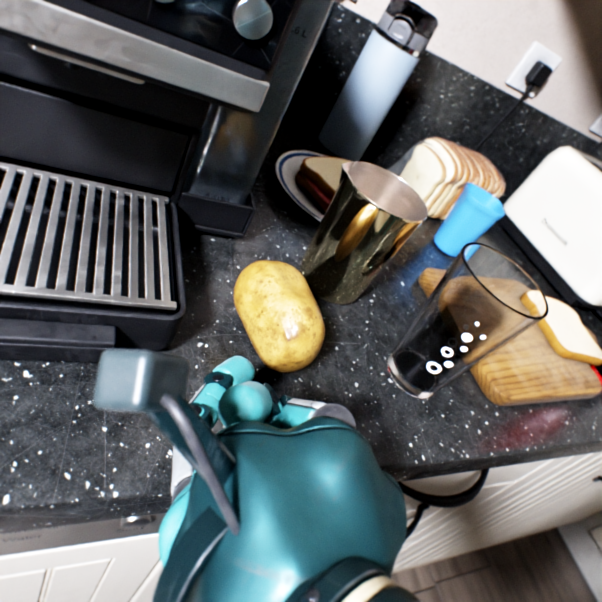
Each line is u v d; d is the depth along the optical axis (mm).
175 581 138
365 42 714
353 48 716
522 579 1418
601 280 721
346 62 730
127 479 267
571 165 779
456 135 902
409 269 607
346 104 678
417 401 432
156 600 141
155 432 295
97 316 287
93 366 307
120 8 194
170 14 202
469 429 438
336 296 463
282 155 627
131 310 343
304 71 721
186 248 434
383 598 126
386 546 154
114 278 305
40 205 320
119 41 204
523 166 1021
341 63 729
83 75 315
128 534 365
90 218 334
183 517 164
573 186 770
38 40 196
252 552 137
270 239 508
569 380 560
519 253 848
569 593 1462
